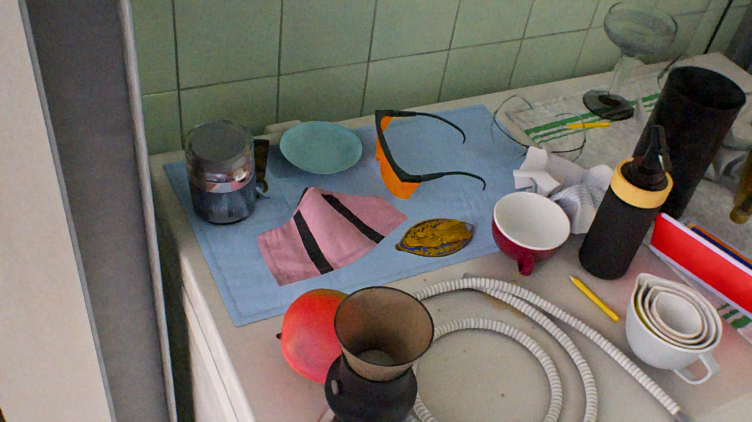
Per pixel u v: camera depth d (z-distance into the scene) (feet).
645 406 2.751
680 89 3.351
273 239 3.064
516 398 2.697
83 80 2.414
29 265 2.613
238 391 2.570
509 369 2.786
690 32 4.976
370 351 2.224
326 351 2.443
